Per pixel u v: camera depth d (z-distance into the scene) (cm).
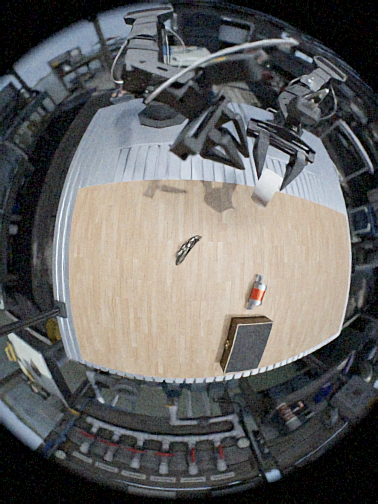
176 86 9.3
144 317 35.7
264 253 36.8
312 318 35.1
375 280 117.0
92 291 36.1
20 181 112.5
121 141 38.4
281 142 16.9
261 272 36.4
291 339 34.7
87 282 36.3
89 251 36.9
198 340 35.2
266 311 35.6
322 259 36.6
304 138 39.6
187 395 70.7
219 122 15.3
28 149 108.1
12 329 13.6
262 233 37.2
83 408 36.4
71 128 137.2
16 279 120.4
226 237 37.1
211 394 51.7
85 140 40.8
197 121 10.8
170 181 38.2
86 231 37.3
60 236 37.4
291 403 31.0
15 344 34.0
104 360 34.5
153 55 5.5
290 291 36.0
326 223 37.5
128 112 39.8
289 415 20.7
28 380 29.6
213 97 10.0
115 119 40.8
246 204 37.7
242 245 36.9
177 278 36.4
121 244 37.0
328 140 139.6
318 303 35.5
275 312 35.6
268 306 35.7
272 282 36.2
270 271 36.4
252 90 144.9
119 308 35.8
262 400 50.9
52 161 132.4
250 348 30.1
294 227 37.3
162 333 35.4
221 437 26.5
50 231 124.8
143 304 36.0
